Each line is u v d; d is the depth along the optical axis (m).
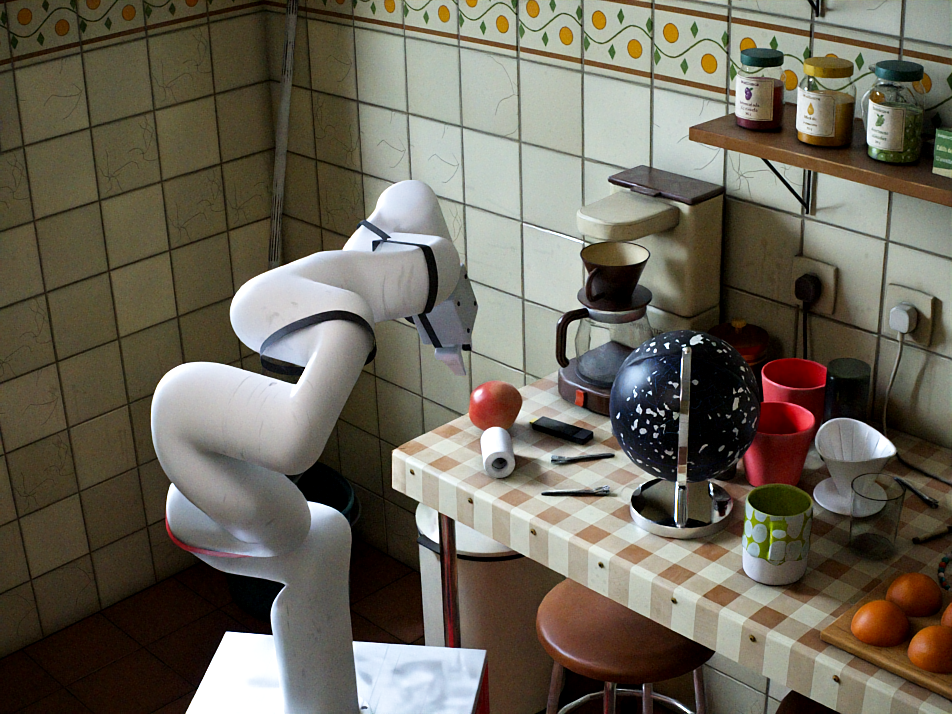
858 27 1.987
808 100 1.895
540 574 2.610
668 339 1.860
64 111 2.688
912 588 1.713
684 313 2.246
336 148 2.935
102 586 3.094
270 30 2.963
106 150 2.784
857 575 1.820
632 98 2.332
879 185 1.820
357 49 2.784
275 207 2.903
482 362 2.830
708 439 1.814
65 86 2.672
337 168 2.955
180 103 2.879
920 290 2.063
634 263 2.229
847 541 1.894
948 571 1.820
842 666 1.652
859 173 1.836
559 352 2.216
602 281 2.179
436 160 2.727
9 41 2.557
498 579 2.577
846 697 1.654
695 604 1.788
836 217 2.127
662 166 2.337
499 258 2.693
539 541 1.966
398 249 1.645
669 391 1.810
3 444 2.810
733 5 2.128
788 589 1.798
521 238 2.635
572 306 2.598
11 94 2.593
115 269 2.886
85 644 2.996
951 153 1.784
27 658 2.950
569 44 2.390
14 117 2.613
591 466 2.094
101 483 3.016
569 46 2.391
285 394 1.360
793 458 1.985
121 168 2.822
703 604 1.780
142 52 2.774
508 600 2.600
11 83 2.586
